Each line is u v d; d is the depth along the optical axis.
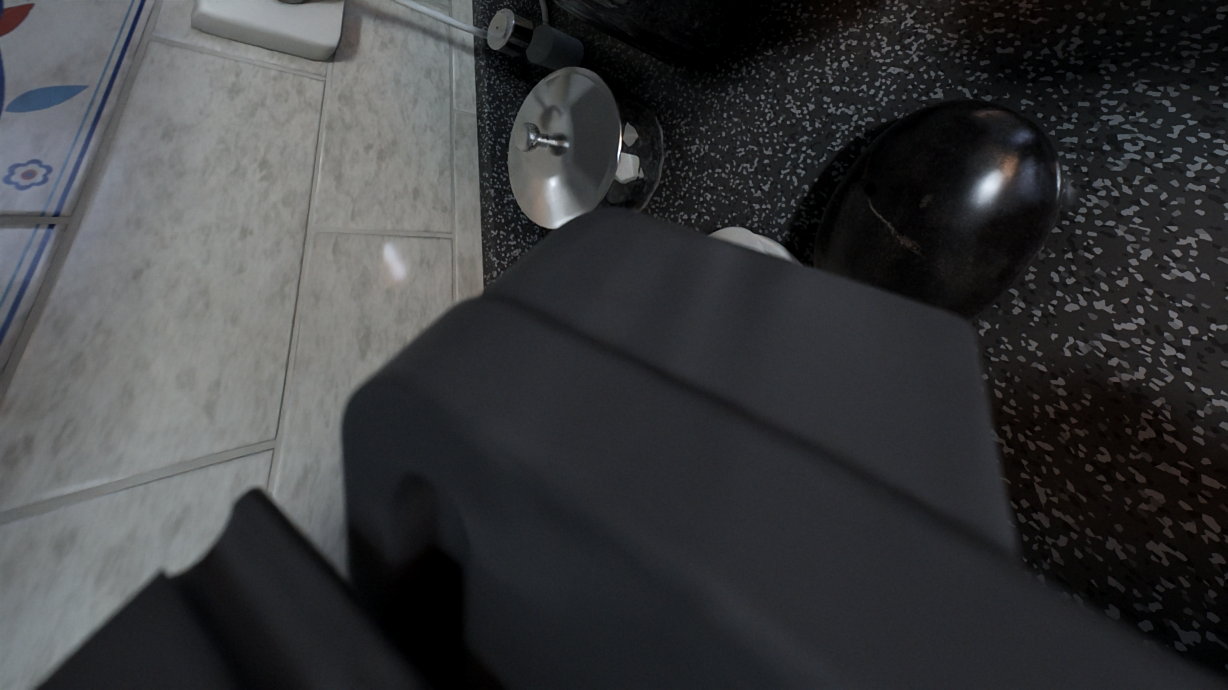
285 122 0.320
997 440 0.200
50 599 0.196
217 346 0.251
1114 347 0.187
